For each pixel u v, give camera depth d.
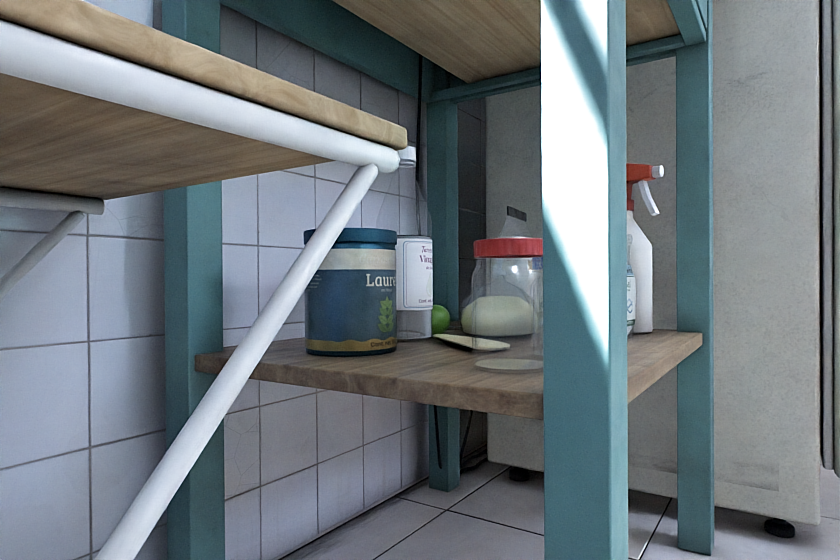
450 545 0.818
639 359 0.525
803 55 0.793
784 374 0.809
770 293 0.818
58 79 0.184
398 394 0.434
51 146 0.333
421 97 1.002
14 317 0.512
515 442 1.049
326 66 0.861
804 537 0.835
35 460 0.528
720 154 0.853
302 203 0.818
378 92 0.971
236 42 0.720
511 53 0.849
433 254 1.033
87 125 0.289
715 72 0.856
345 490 0.896
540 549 0.804
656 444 0.909
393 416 1.006
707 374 0.779
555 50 0.353
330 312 0.557
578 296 0.347
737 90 0.839
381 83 0.978
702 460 0.784
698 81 0.782
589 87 0.341
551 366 0.357
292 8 0.732
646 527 0.873
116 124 0.288
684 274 0.795
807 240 0.792
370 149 0.315
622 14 0.362
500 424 1.066
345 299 0.555
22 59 0.173
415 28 0.763
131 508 0.208
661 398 0.904
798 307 0.799
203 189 0.592
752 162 0.829
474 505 0.963
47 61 0.178
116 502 0.590
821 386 0.818
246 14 0.687
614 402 0.343
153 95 0.208
